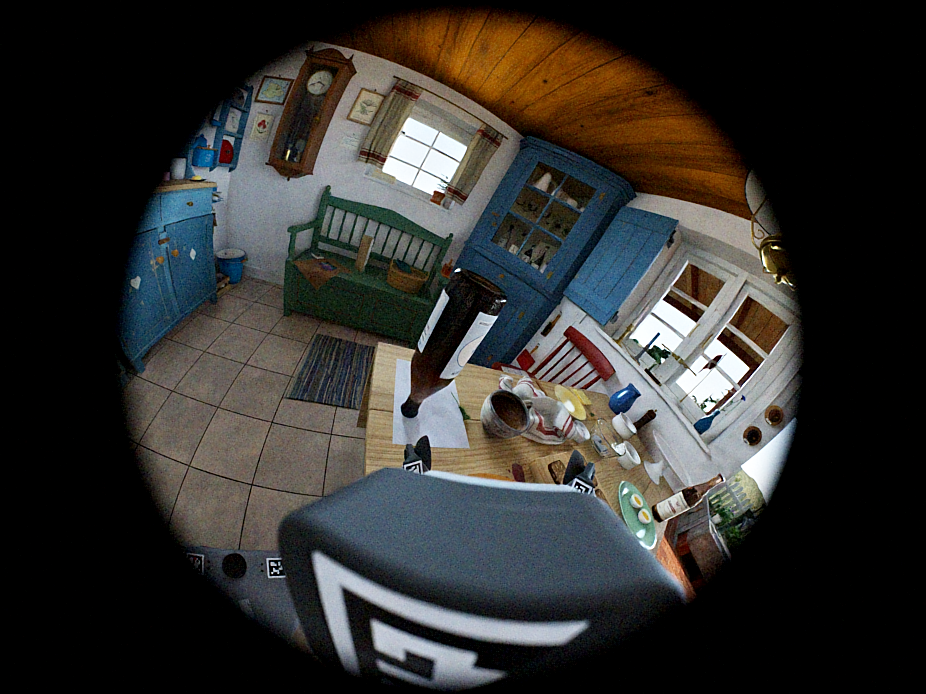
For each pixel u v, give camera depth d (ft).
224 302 2.904
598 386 3.242
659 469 1.526
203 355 1.980
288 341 3.386
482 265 4.867
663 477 1.692
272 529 1.245
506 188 3.944
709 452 1.324
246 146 1.912
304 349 3.493
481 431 1.109
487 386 1.488
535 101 2.011
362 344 4.475
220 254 2.903
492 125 3.159
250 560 0.700
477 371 1.581
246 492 1.344
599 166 2.722
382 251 4.713
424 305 4.493
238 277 3.440
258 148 2.091
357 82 1.897
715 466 1.185
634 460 1.377
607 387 3.076
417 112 2.960
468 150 3.398
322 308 3.997
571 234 3.664
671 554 2.691
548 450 1.228
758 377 1.101
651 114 0.979
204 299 2.317
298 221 3.640
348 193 3.627
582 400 2.019
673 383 2.388
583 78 1.077
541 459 1.058
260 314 3.376
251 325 3.048
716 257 1.735
